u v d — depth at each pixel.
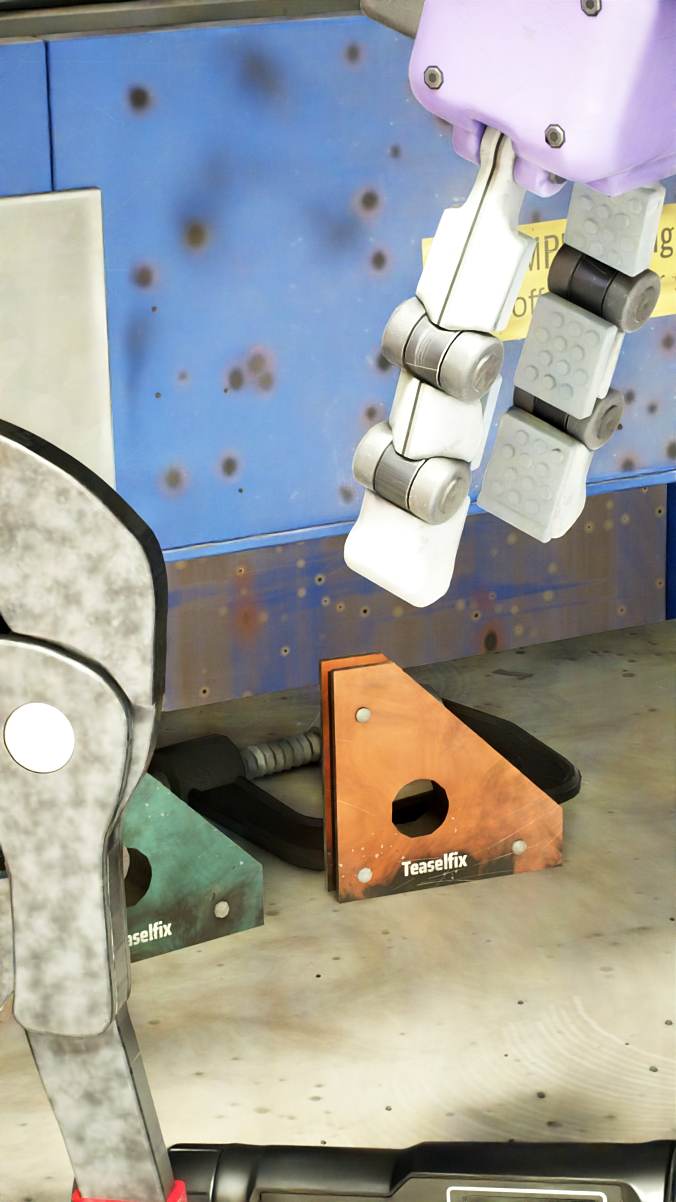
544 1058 0.877
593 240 0.579
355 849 0.988
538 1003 0.913
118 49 0.826
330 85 0.857
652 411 0.934
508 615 1.495
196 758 1.057
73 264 0.832
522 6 0.509
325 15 0.856
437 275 0.540
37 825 0.612
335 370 0.881
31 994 0.624
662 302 0.926
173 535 0.871
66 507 0.593
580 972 0.934
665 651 1.237
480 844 1.004
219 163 0.848
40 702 0.604
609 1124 0.836
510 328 0.903
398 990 0.925
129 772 0.610
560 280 0.585
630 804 1.071
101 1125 0.633
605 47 0.503
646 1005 0.910
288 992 0.925
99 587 0.597
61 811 0.610
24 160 0.822
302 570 1.436
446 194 0.883
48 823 0.612
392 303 0.884
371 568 0.568
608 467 0.933
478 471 0.912
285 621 1.438
